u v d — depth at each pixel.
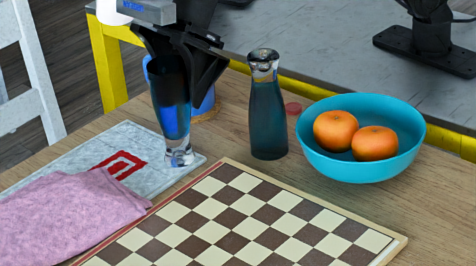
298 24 1.523
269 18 1.552
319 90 1.369
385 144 1.105
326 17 1.538
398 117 1.203
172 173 1.194
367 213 1.094
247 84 1.394
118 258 1.041
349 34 1.476
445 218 1.072
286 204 1.106
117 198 1.117
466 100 1.269
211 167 1.188
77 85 2.967
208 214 1.101
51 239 1.052
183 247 1.050
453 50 1.380
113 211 1.098
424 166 1.169
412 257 1.017
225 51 1.467
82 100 2.877
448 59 1.357
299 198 1.114
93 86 2.952
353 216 1.074
